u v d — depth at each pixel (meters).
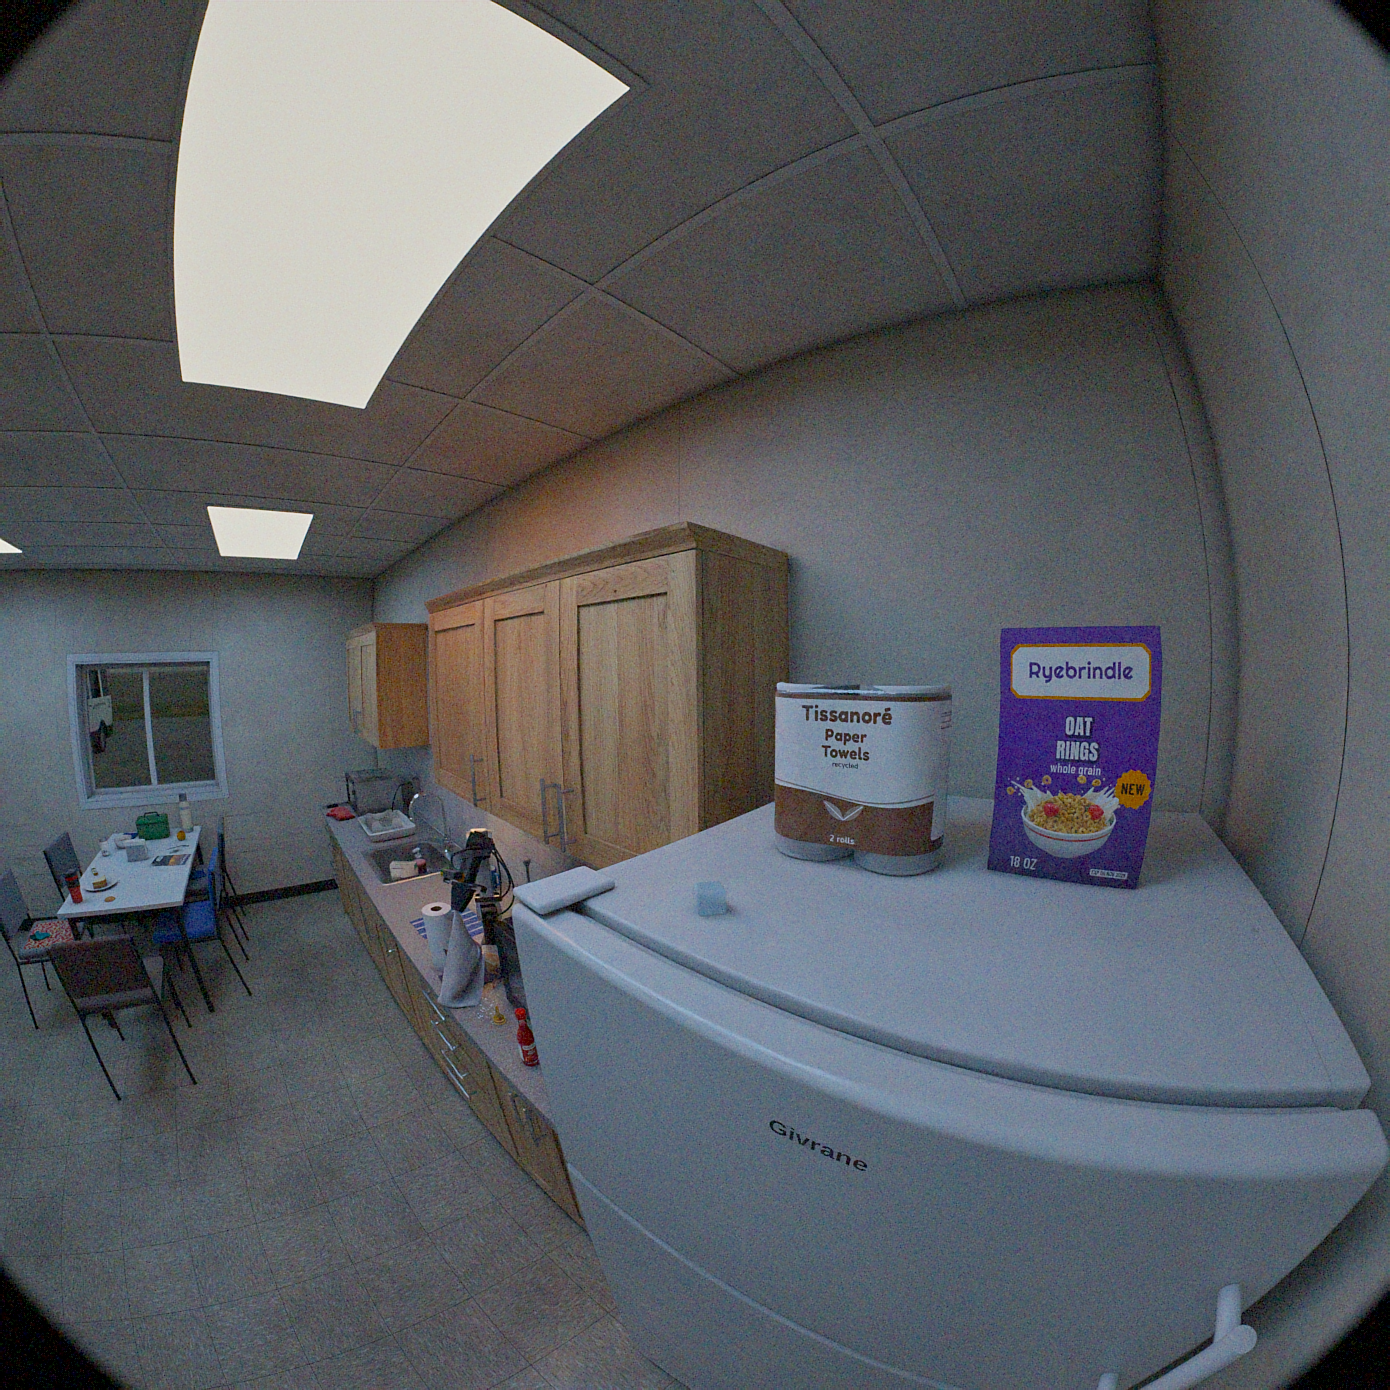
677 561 0.894
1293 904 0.264
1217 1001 0.186
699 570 0.875
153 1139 0.571
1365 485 0.158
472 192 0.491
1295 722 0.329
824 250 0.690
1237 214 0.185
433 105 0.308
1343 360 0.136
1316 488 0.243
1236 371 0.356
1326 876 0.214
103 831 1.778
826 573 1.058
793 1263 0.236
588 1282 0.751
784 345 1.027
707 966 0.377
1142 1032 0.194
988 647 0.839
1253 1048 0.129
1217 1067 0.134
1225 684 0.543
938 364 0.851
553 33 0.244
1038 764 0.472
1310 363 0.187
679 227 0.642
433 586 2.599
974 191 0.479
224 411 0.886
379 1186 0.935
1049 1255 0.116
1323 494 0.232
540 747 1.231
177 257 0.346
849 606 1.025
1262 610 0.425
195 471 1.149
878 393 0.947
